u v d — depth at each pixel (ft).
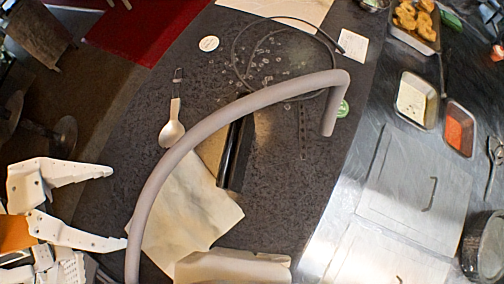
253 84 1.144
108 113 4.851
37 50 4.009
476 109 1.642
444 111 1.620
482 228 1.134
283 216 0.967
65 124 4.704
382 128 1.589
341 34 1.242
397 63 1.762
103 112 4.865
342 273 1.292
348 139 1.057
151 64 5.183
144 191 0.183
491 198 1.386
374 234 1.362
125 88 5.031
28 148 4.654
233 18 1.286
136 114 1.114
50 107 5.018
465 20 2.144
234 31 1.252
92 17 6.079
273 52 1.201
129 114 1.115
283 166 1.027
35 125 3.525
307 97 1.091
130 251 0.179
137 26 5.653
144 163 1.039
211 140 1.066
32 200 0.313
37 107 5.062
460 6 2.085
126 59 5.305
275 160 1.035
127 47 5.419
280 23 1.266
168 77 1.172
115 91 5.022
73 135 4.622
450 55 1.722
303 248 0.925
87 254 0.823
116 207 0.977
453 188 1.415
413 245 1.338
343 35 1.240
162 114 1.109
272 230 0.950
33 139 4.734
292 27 1.256
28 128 3.321
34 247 0.514
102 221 0.954
